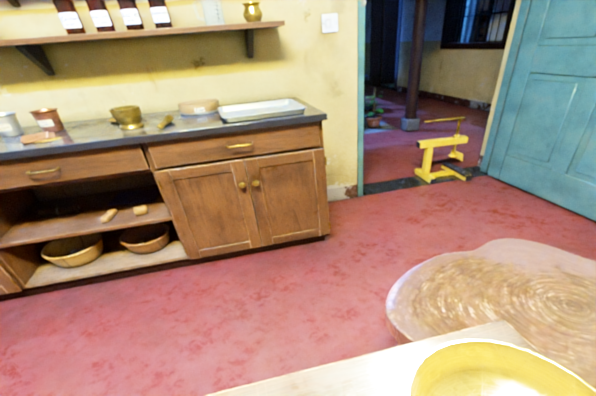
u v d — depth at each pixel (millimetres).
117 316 1443
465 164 2746
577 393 287
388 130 3875
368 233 1900
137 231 1816
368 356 374
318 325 1318
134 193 1812
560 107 1858
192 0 1498
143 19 1494
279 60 1724
